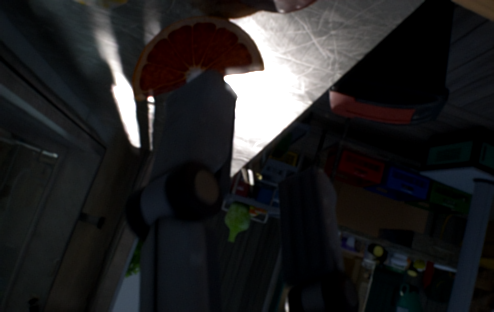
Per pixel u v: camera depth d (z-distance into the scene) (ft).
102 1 0.977
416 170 10.748
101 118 3.591
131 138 3.534
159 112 2.237
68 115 2.548
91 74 1.916
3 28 1.818
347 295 0.368
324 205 0.422
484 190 8.944
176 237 0.255
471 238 8.761
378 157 10.678
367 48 0.943
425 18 5.334
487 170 8.724
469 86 7.482
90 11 1.227
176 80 0.987
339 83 5.246
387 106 5.111
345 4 0.812
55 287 4.271
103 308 4.301
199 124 0.312
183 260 0.246
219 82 0.352
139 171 4.895
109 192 5.340
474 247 8.683
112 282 4.354
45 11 1.336
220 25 1.001
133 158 6.189
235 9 0.958
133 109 2.371
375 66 5.250
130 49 1.434
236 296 16.822
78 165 3.625
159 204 0.267
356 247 11.506
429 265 10.431
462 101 8.119
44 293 3.420
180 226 0.258
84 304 6.352
